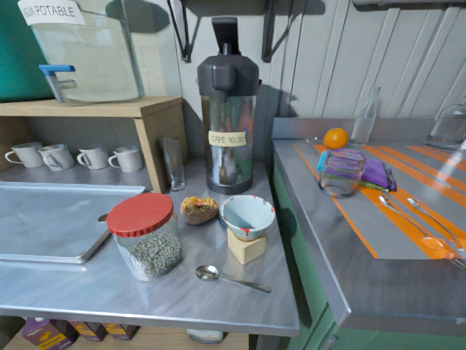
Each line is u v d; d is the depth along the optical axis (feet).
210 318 0.837
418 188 1.224
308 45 1.855
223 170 1.616
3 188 1.826
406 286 0.647
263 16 1.761
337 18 1.718
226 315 0.847
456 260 0.733
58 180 1.984
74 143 2.585
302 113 2.194
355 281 0.663
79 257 1.054
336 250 0.784
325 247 0.798
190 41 1.897
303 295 1.073
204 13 1.776
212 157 1.602
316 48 1.864
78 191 1.777
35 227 1.343
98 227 1.343
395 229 0.889
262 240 1.060
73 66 1.151
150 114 1.453
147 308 0.873
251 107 1.424
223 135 1.448
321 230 0.888
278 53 1.904
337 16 1.711
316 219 0.958
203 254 1.143
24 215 1.462
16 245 1.197
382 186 1.140
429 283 0.657
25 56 1.531
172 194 1.742
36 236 1.266
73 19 1.158
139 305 0.885
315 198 1.128
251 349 2.696
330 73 1.947
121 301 0.901
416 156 1.736
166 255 1.054
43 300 0.905
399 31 1.757
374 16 1.713
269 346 1.100
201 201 1.483
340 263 0.728
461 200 1.102
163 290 0.948
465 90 1.972
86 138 2.534
